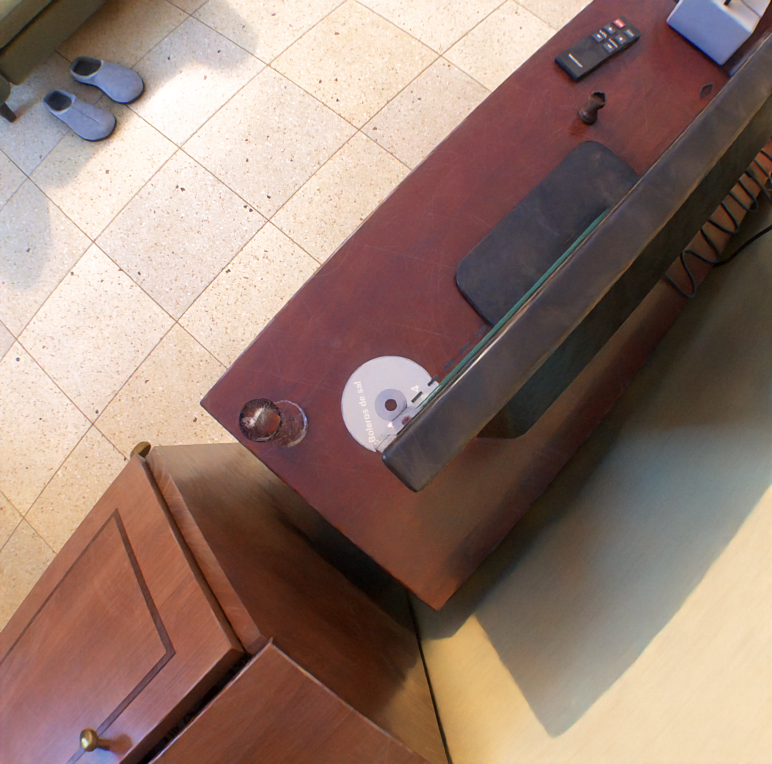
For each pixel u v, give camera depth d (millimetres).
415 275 789
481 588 849
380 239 792
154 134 1519
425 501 773
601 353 785
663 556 489
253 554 642
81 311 1491
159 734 460
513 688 538
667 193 317
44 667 585
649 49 813
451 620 848
